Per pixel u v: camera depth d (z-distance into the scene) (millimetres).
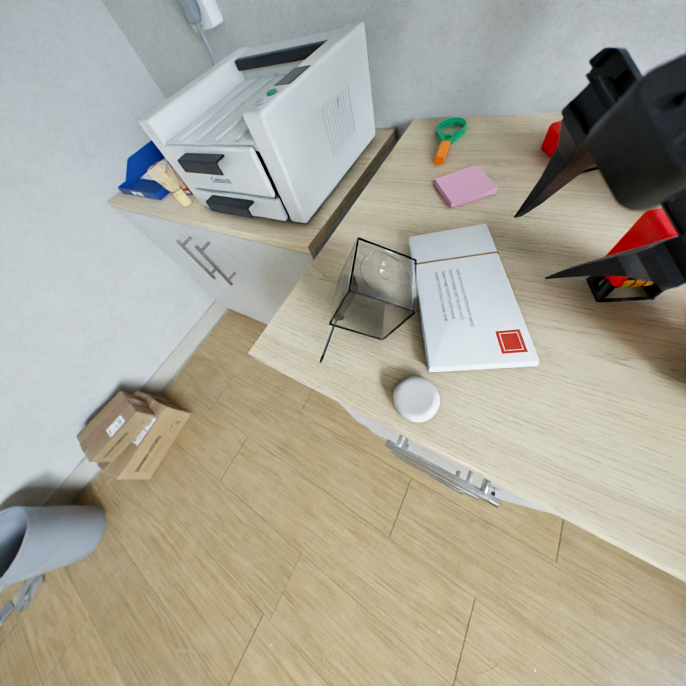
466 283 326
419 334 321
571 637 624
